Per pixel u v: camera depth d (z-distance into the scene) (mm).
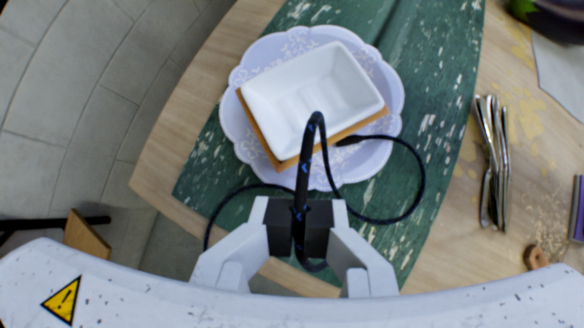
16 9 205
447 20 267
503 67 255
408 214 233
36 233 433
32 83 316
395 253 233
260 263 80
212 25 881
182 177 257
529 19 239
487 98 240
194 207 252
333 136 213
